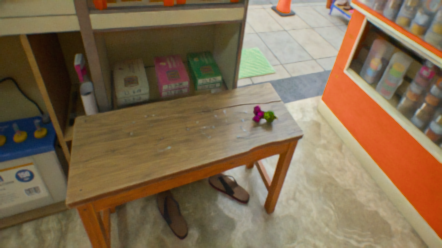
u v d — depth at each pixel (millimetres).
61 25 778
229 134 981
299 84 2248
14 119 1204
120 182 780
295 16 3379
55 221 1177
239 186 1412
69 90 1167
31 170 1062
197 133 963
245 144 956
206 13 952
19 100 1167
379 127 1529
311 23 3281
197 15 941
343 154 1719
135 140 901
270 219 1323
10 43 1033
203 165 875
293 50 2688
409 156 1377
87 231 822
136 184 788
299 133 1037
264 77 2253
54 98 943
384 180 1529
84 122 928
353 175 1602
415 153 1345
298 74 2363
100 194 747
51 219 1181
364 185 1558
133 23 862
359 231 1341
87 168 798
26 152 1005
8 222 1129
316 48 2792
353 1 1550
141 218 1239
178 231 1196
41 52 869
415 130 1349
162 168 834
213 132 978
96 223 819
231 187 1403
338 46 2902
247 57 2449
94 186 759
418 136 1331
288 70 2390
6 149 994
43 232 1138
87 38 828
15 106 1174
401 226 1394
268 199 1306
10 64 1074
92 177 779
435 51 1164
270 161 1594
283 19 3252
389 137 1475
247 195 1377
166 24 912
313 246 1253
